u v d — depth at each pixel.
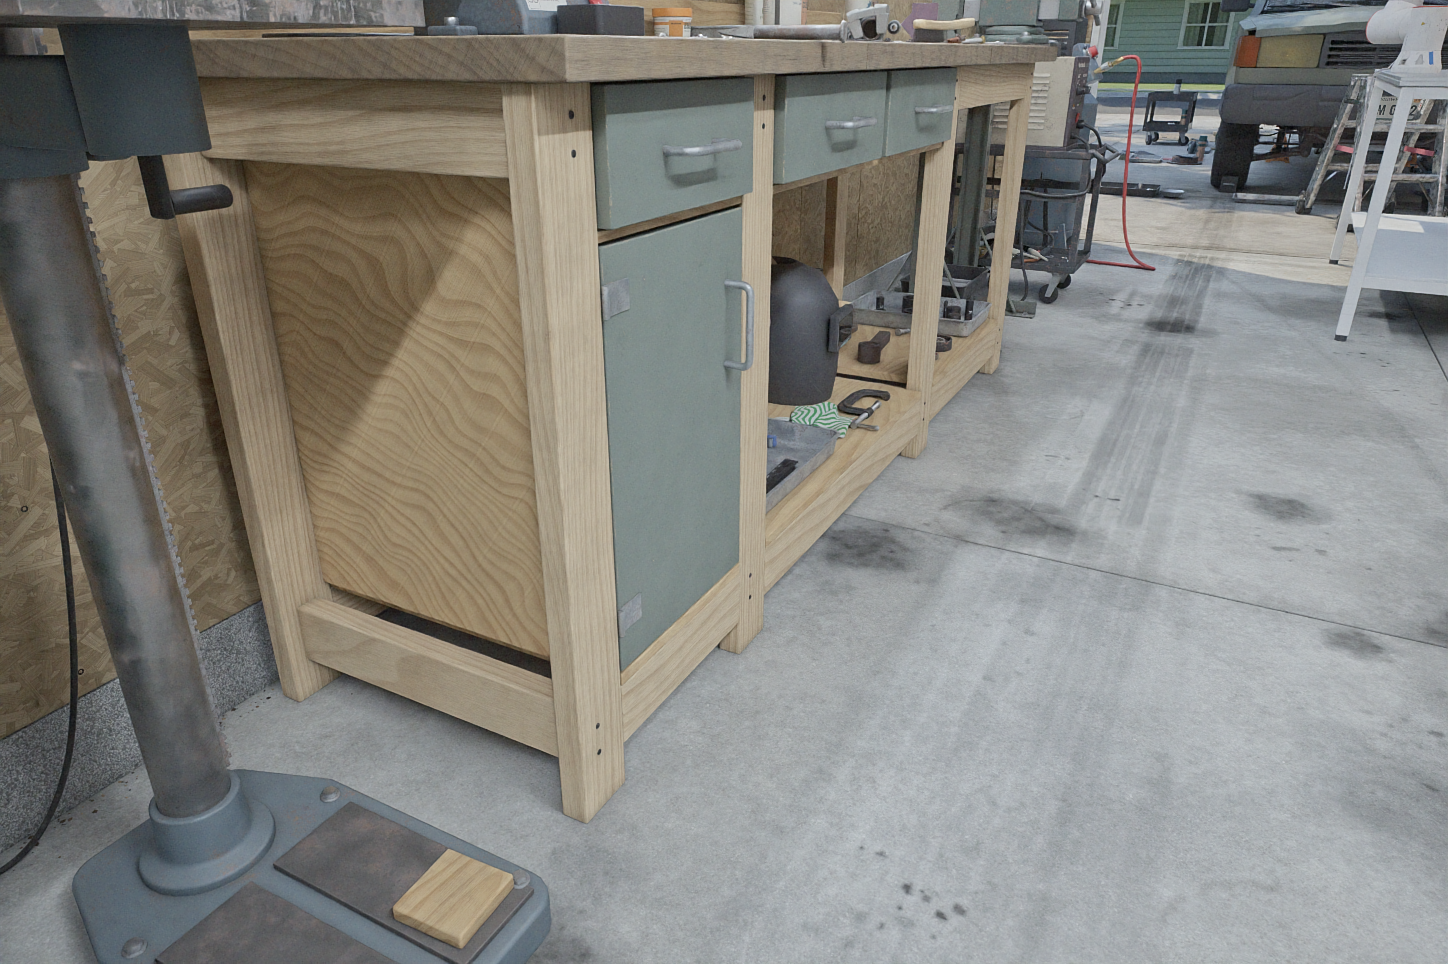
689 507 1.283
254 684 1.442
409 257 1.103
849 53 1.337
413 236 1.089
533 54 0.823
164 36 0.661
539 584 1.197
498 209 1.017
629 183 0.988
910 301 2.781
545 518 1.041
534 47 0.820
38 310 0.812
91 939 0.991
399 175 1.066
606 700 1.184
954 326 2.617
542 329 0.948
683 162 1.074
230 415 1.249
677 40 0.951
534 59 0.825
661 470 1.195
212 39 1.000
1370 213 3.037
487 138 0.928
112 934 0.994
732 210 1.230
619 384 1.072
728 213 1.221
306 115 1.030
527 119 0.868
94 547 0.903
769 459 1.832
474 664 1.257
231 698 1.410
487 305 1.073
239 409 1.242
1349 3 7.526
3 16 0.510
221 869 1.053
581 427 1.023
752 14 2.237
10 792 1.156
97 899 1.035
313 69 0.948
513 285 1.045
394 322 1.153
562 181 0.916
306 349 1.248
